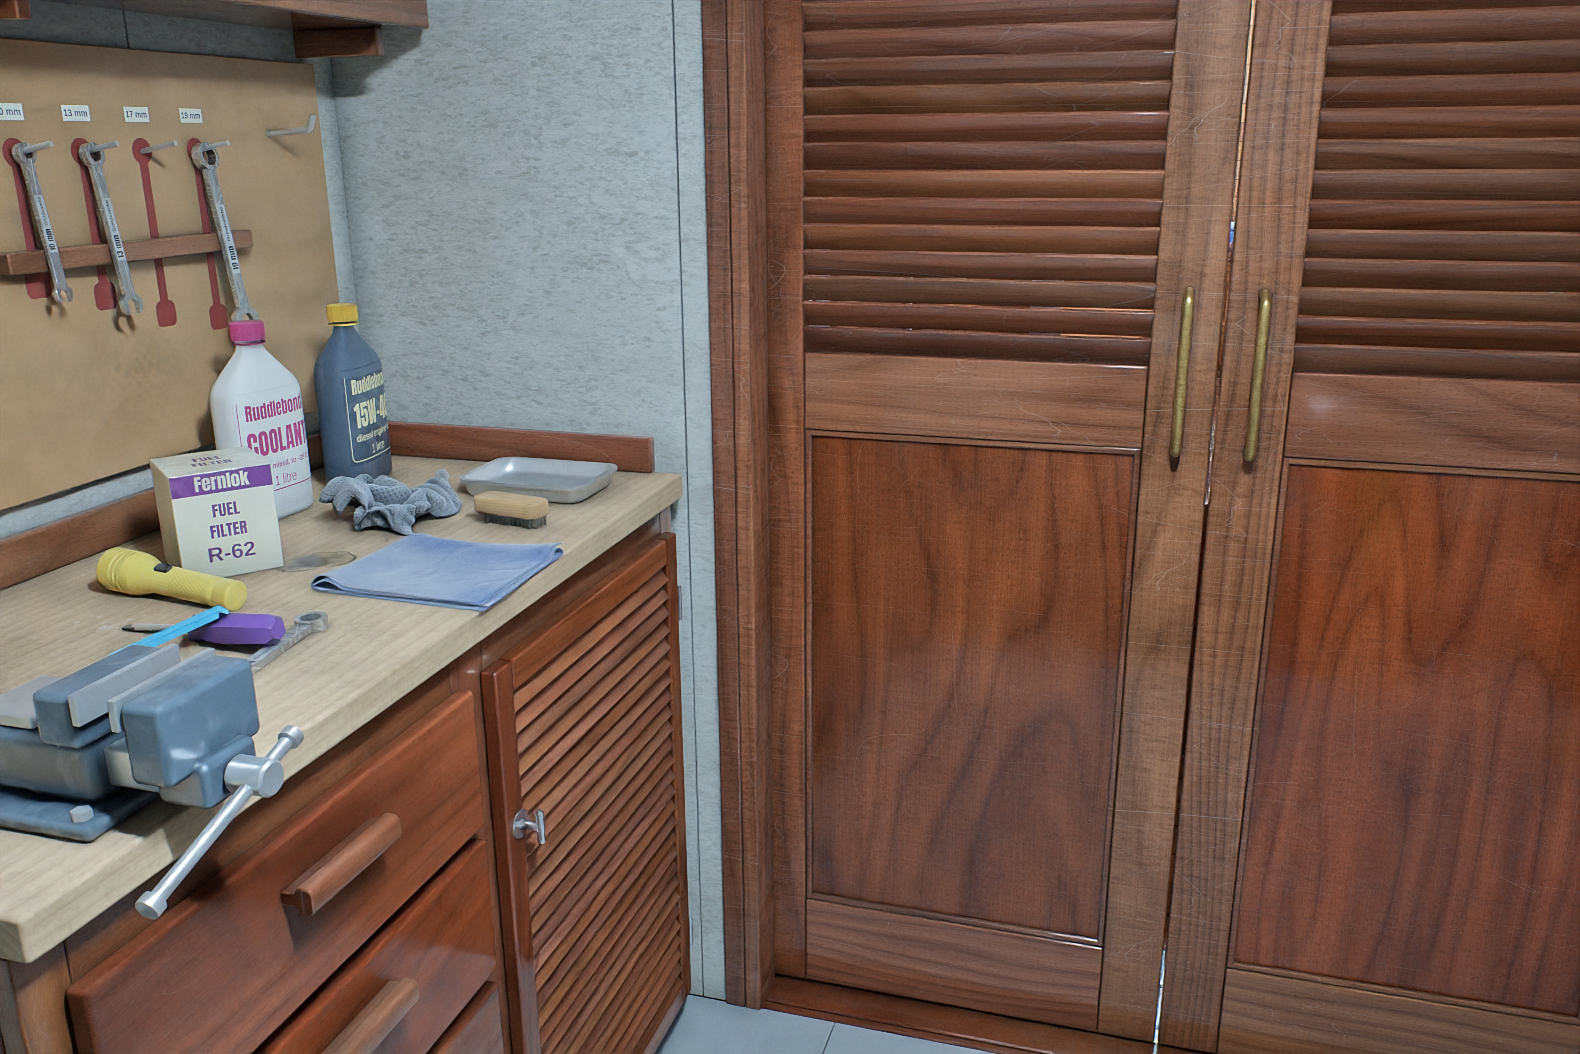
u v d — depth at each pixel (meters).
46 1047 0.816
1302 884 1.825
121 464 1.474
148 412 1.507
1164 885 1.877
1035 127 1.639
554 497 1.630
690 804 1.985
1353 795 1.767
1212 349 1.643
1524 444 1.569
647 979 1.823
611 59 1.684
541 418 1.867
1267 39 1.524
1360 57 1.508
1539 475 1.577
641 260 1.752
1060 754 1.876
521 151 1.757
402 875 1.167
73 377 1.399
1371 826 1.772
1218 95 1.557
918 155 1.690
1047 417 1.730
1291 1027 1.883
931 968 2.035
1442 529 1.634
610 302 1.783
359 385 1.680
